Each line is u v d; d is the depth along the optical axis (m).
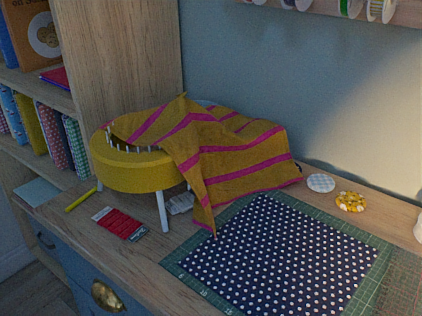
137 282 0.591
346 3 0.566
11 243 1.644
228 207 0.735
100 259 0.630
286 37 0.777
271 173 0.806
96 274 0.716
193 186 0.631
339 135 0.803
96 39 0.756
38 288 1.627
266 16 0.784
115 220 0.699
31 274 1.690
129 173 0.612
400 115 0.701
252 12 0.801
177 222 0.705
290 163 0.812
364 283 0.583
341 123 0.786
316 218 0.707
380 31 0.657
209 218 0.640
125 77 0.850
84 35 0.732
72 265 0.794
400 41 0.644
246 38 0.840
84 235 0.678
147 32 0.854
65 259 0.808
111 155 0.627
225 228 0.685
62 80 0.934
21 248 1.682
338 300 0.556
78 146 1.000
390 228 0.688
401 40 0.642
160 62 0.919
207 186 0.775
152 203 0.751
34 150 1.203
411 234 0.674
